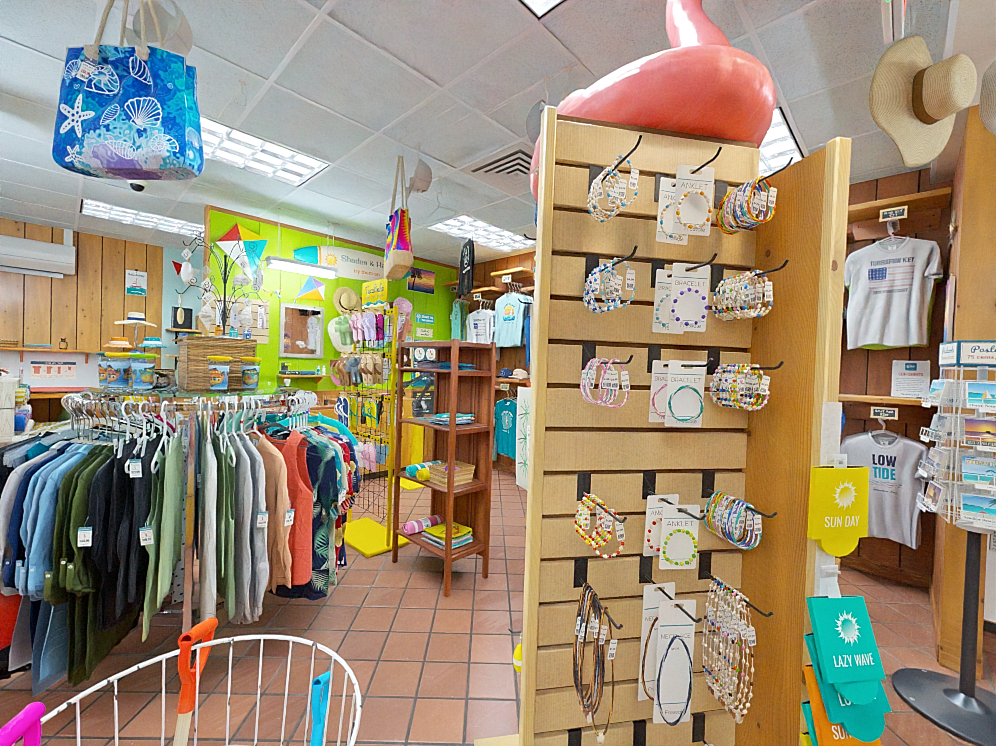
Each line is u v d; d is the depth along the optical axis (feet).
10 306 14.923
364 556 9.466
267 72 6.719
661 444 2.514
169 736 4.882
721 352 2.574
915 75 4.840
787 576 2.319
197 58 6.462
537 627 2.390
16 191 12.278
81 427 5.770
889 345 8.841
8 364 14.885
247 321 6.704
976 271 6.335
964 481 5.403
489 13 5.444
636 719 2.523
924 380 8.783
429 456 18.800
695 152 2.511
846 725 1.943
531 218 12.874
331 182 10.778
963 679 5.664
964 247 6.422
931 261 8.455
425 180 8.509
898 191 9.315
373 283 10.387
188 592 5.494
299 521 5.899
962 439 5.973
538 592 2.384
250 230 13.446
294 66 6.551
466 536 8.574
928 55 4.961
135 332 16.584
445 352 9.705
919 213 9.035
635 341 2.468
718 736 2.629
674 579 2.549
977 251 6.331
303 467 6.119
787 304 2.370
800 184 2.315
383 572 8.779
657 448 2.509
